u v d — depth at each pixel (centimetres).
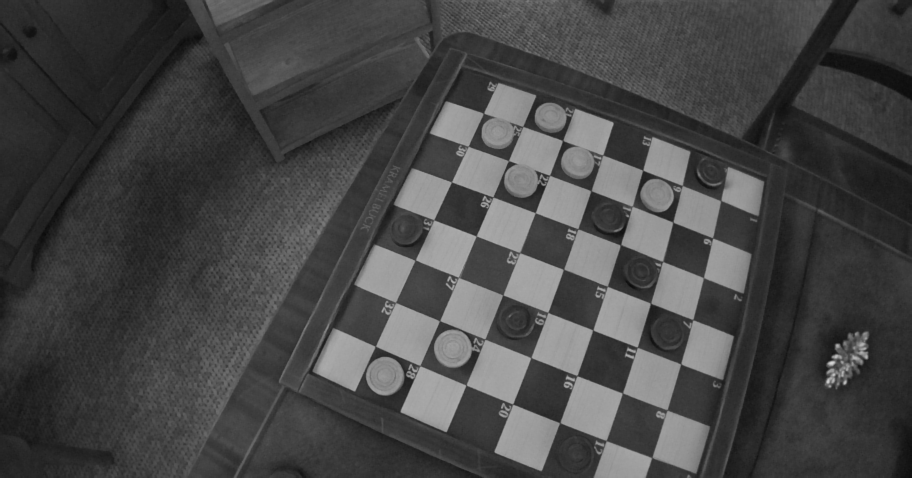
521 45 148.4
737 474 41.0
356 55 120.4
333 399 43.7
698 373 43.3
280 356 46.9
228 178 137.5
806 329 45.0
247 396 45.7
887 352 43.5
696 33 148.4
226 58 102.0
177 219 134.0
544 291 46.7
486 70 54.8
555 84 53.8
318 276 49.4
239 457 43.7
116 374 119.7
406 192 50.8
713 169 49.4
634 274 46.0
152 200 136.5
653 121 51.8
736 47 146.2
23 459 79.9
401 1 123.0
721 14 151.1
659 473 40.6
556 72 56.4
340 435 44.2
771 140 84.6
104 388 118.6
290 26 122.2
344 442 43.9
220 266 128.6
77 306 126.6
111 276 129.1
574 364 44.3
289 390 45.7
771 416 42.5
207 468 43.4
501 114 53.4
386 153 53.7
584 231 48.5
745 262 46.6
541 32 149.9
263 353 47.0
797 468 40.6
